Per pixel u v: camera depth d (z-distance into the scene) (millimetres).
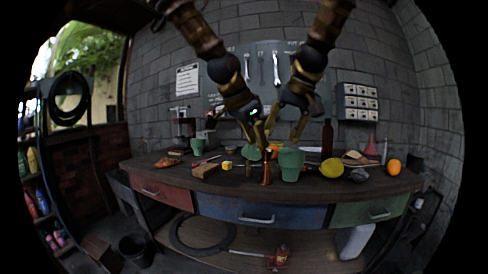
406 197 245
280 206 411
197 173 500
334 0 102
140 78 1302
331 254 582
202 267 755
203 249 741
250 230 930
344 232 590
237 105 286
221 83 273
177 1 138
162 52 1151
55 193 392
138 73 1305
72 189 645
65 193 535
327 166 418
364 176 347
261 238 865
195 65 1064
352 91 628
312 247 695
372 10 442
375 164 449
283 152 450
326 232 799
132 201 969
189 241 816
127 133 1507
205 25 189
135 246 725
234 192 429
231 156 792
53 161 436
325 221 385
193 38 195
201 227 986
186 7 152
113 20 770
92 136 949
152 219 1079
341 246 559
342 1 94
